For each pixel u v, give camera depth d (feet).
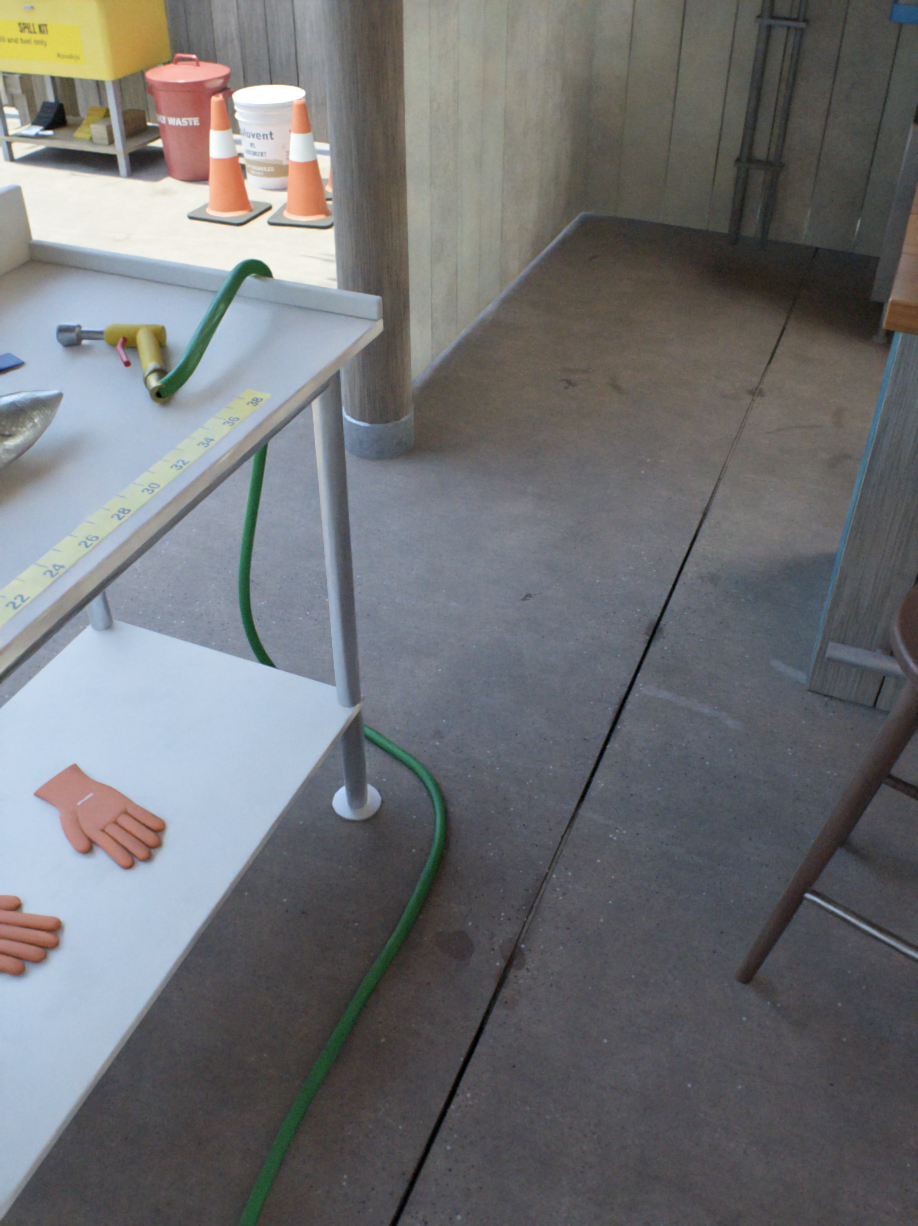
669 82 13.138
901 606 4.431
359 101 7.678
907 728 4.374
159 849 5.067
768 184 13.388
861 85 12.337
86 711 5.789
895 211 10.579
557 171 13.084
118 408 4.055
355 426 9.356
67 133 16.378
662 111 13.369
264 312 4.756
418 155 9.383
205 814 5.239
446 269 10.611
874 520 6.307
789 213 13.492
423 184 9.628
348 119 7.777
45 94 17.996
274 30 15.831
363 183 8.040
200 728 5.699
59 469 3.709
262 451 5.730
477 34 9.886
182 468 3.716
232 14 15.931
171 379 4.047
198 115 15.096
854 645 6.856
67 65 15.029
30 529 3.422
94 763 5.492
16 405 3.723
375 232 8.274
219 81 14.969
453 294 10.944
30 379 4.242
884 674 6.391
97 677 6.002
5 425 3.644
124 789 5.357
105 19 14.467
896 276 5.018
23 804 5.270
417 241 9.816
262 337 4.552
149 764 5.492
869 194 12.989
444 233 10.343
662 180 13.865
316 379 4.284
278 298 4.813
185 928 4.726
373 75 7.576
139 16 15.061
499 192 11.436
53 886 4.889
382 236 8.311
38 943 4.614
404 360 9.083
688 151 13.533
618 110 13.569
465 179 10.487
